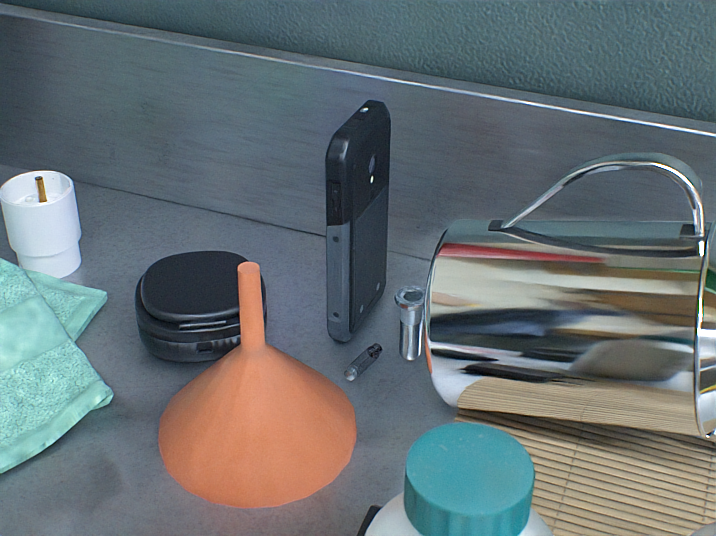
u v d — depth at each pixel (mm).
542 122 587
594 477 506
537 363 471
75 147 730
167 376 571
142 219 705
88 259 665
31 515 487
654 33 559
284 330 606
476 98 595
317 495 499
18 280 579
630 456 518
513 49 594
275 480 490
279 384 499
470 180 625
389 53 624
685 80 566
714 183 568
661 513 488
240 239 686
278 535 479
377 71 617
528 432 532
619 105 588
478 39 598
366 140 537
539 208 617
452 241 500
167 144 697
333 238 551
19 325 560
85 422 540
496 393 492
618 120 570
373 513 467
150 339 574
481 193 627
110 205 720
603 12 563
